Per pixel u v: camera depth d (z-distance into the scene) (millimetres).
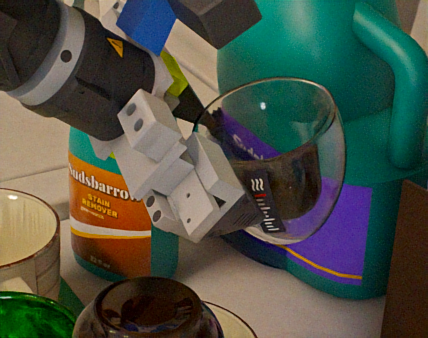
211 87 1197
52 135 1075
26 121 1099
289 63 807
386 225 815
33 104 597
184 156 597
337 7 802
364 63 815
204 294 849
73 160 830
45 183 990
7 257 836
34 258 738
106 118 609
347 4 806
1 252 835
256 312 831
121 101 606
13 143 1057
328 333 811
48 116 604
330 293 849
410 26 1082
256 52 830
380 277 837
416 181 812
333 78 807
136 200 810
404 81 776
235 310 832
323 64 801
